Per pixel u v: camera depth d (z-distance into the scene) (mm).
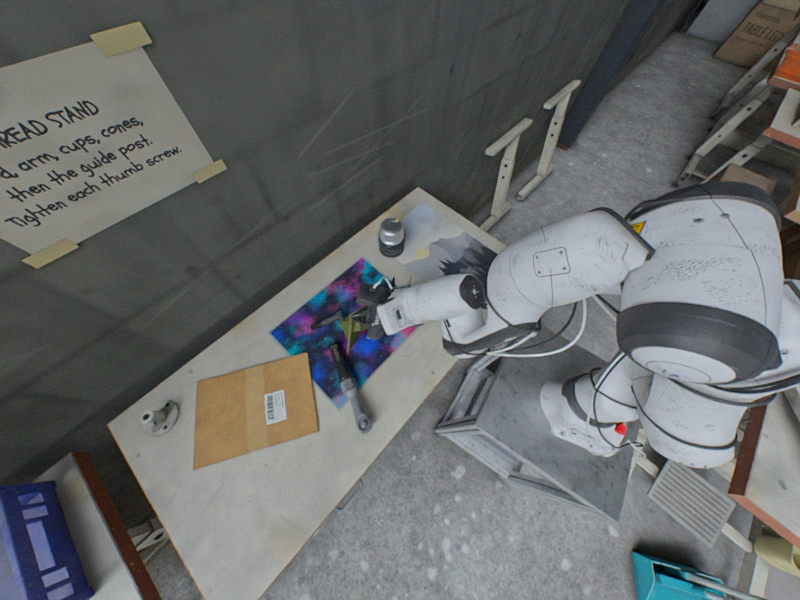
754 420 773
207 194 558
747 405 337
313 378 760
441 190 1399
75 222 434
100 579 565
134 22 356
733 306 226
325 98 619
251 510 625
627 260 290
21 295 441
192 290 674
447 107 988
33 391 546
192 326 744
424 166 1126
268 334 818
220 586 566
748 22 3196
